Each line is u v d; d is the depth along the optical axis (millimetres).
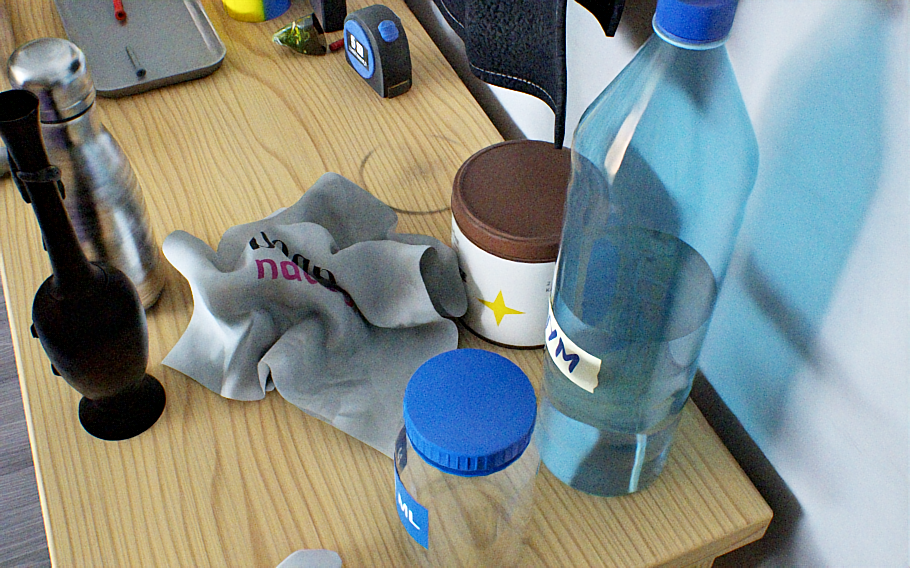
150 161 850
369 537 615
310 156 857
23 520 1306
